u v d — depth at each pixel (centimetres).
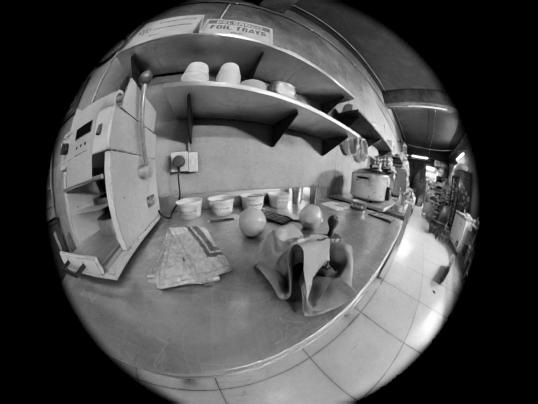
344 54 66.5
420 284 49.7
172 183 49.7
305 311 12.5
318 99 66.6
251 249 29.1
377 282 86.6
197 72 25.2
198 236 27.3
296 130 69.1
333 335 50.6
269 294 16.9
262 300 15.7
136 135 20.2
